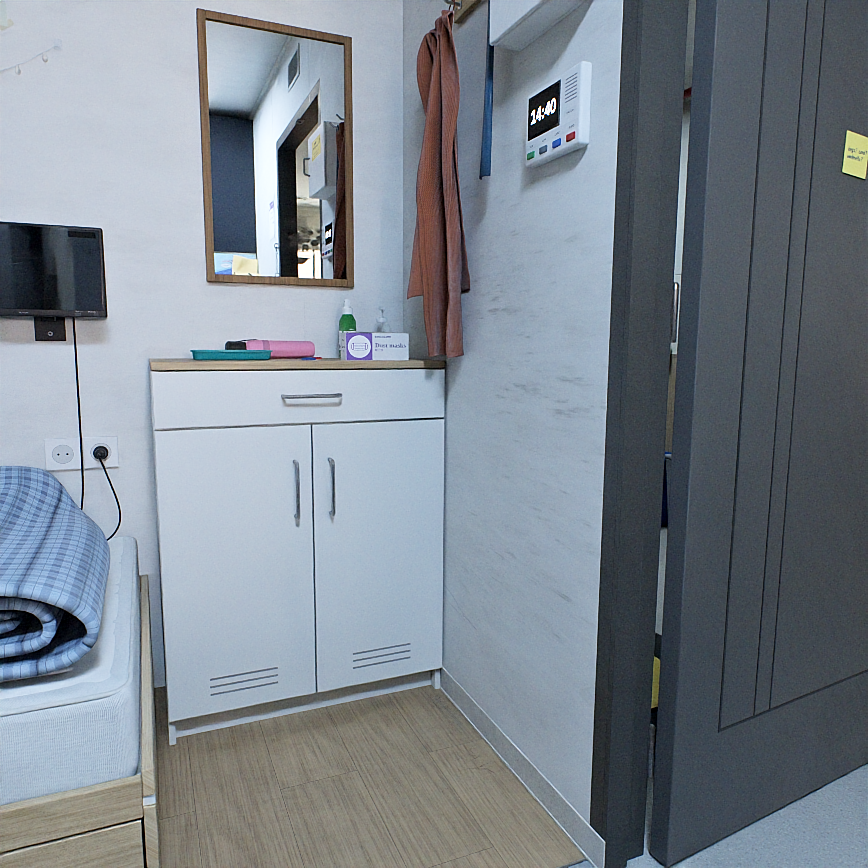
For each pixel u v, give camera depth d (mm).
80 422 1749
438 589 1907
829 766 1536
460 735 1737
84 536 1318
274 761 1624
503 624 1605
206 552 1642
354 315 2058
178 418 1577
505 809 1462
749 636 1328
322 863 1307
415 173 1971
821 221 1280
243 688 1720
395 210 2067
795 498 1347
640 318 1150
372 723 1789
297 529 1724
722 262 1161
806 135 1229
